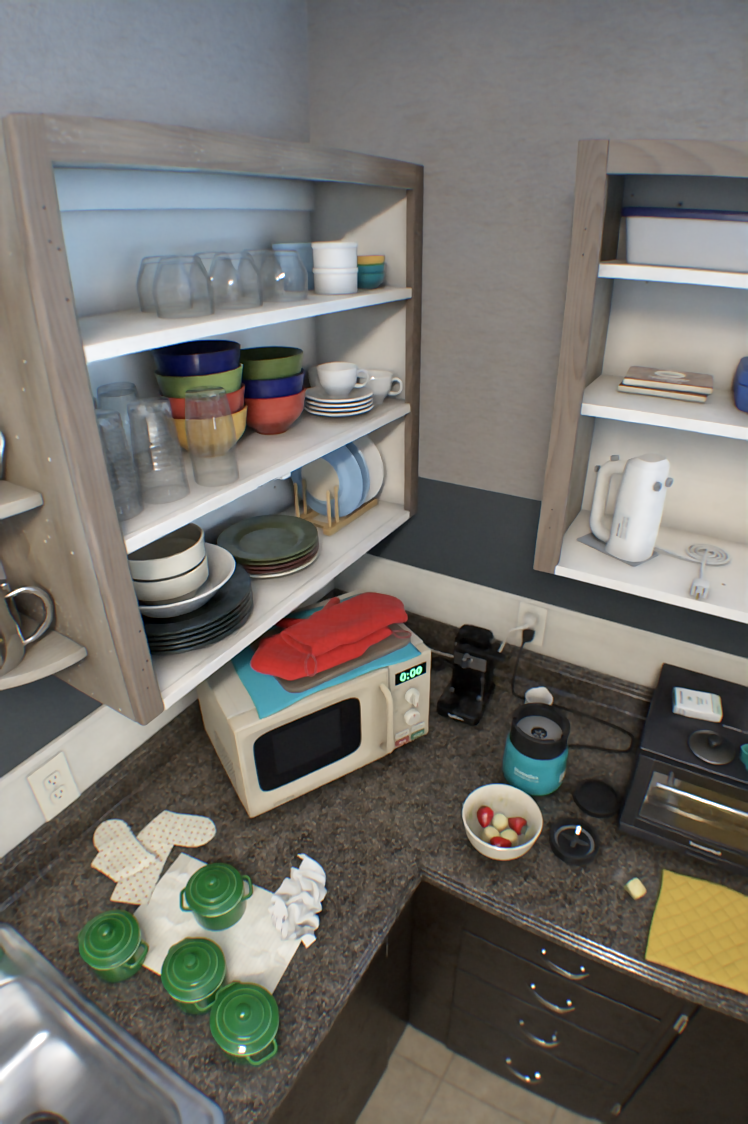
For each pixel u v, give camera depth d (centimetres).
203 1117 73.2
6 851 101.8
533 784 122.4
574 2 93.6
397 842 115.7
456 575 158.1
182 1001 83.9
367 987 107.9
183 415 99.3
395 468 151.1
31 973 90.1
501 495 141.8
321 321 144.6
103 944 89.4
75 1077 89.2
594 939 97.2
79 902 102.7
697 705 111.9
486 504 144.8
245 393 111.3
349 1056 109.9
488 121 109.8
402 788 127.3
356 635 121.1
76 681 94.5
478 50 104.8
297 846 114.9
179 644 97.3
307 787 123.1
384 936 100.6
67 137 57.4
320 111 125.1
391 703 120.8
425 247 126.7
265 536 128.6
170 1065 79.6
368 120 120.9
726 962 90.8
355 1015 106.0
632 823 112.0
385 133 120.4
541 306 119.8
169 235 103.7
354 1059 113.5
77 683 94.6
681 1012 96.8
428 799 124.8
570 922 100.2
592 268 86.7
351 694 119.7
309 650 119.7
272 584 120.2
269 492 145.6
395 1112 139.9
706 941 94.6
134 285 100.3
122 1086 87.9
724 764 100.8
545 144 106.7
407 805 123.5
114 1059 82.0
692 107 92.4
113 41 84.2
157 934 98.2
